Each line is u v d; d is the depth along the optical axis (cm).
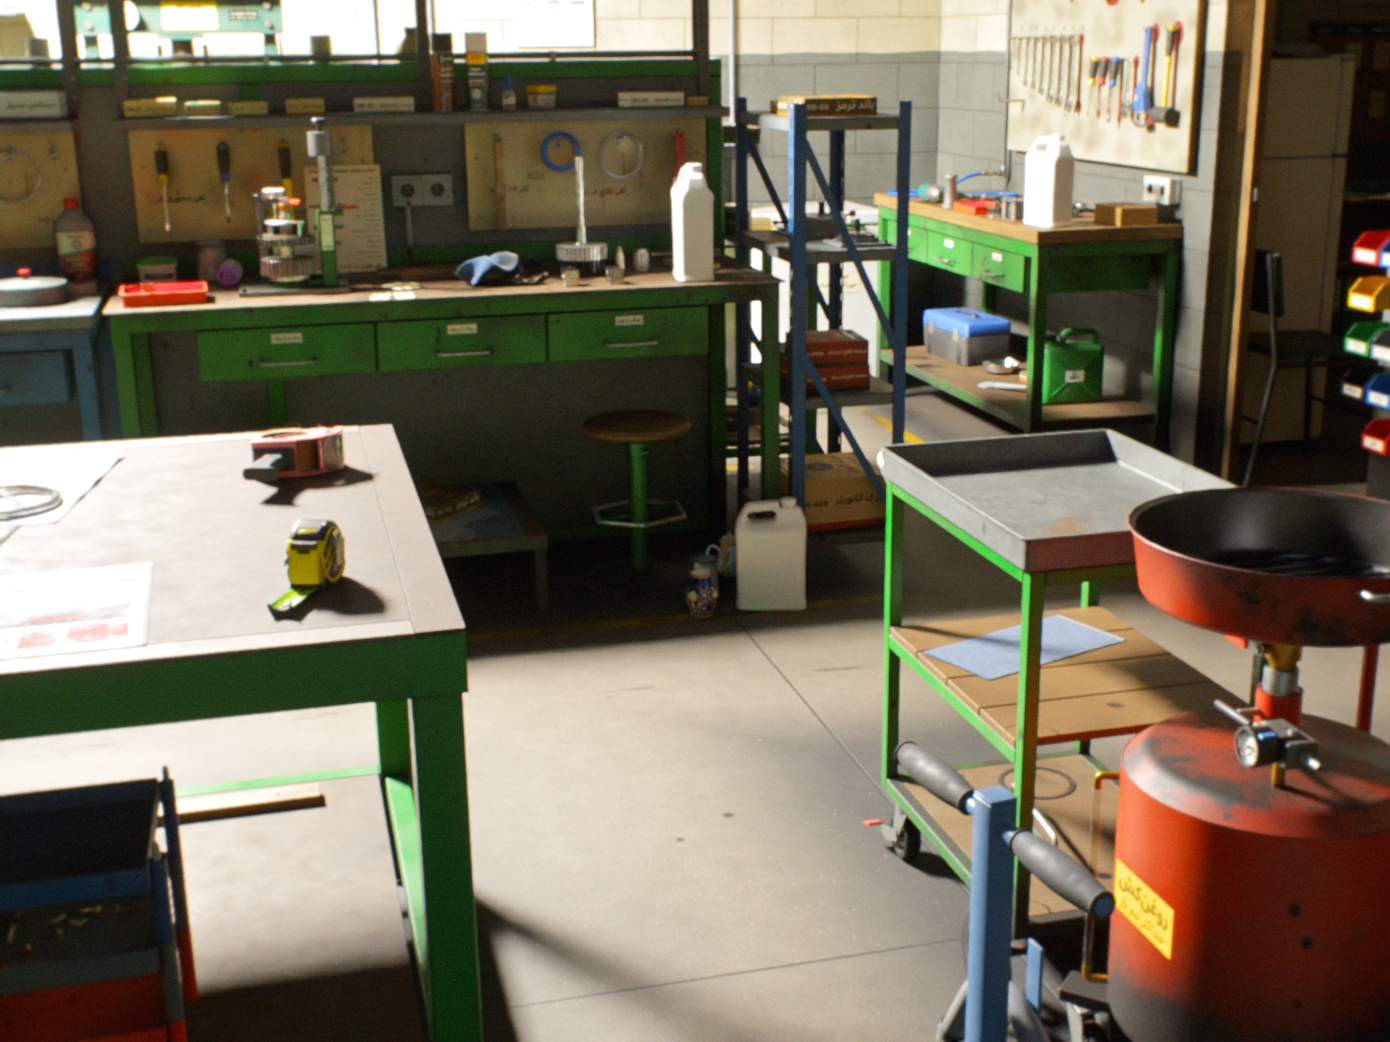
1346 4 803.3
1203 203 555.8
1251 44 539.3
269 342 416.8
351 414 489.5
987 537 252.6
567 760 360.5
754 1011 266.1
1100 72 598.3
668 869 312.3
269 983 235.2
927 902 299.2
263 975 237.3
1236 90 542.3
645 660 418.7
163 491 250.5
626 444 471.3
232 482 255.3
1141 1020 225.8
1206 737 227.5
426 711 192.4
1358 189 815.4
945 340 688.5
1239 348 562.9
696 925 292.3
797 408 458.3
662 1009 266.9
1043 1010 265.4
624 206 490.1
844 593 467.9
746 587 452.5
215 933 248.7
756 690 398.4
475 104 457.9
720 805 338.3
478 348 430.7
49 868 205.7
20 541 225.7
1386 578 195.7
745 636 434.8
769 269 580.0
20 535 228.5
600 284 441.5
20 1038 208.9
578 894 303.5
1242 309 559.2
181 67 452.1
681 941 287.1
